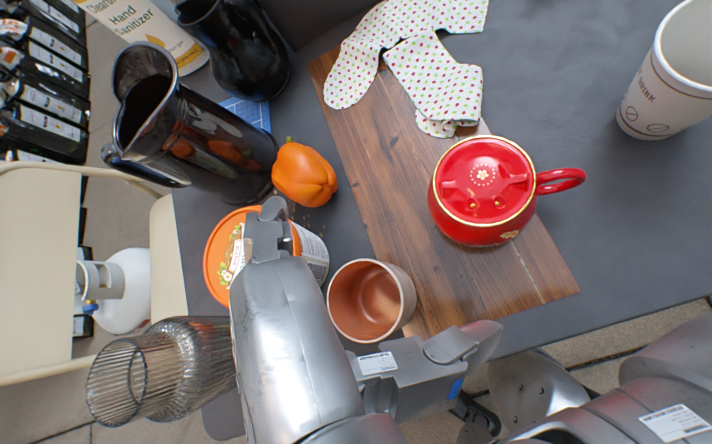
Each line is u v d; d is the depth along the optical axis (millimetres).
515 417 342
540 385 331
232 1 373
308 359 110
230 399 409
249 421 108
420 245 373
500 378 410
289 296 127
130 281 1026
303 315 121
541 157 352
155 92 364
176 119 310
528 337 317
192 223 501
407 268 372
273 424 98
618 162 326
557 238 329
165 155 326
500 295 333
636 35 348
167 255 866
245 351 114
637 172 319
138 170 409
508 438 104
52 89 1747
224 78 446
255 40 427
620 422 93
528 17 395
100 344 1458
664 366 103
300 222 436
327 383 107
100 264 1000
